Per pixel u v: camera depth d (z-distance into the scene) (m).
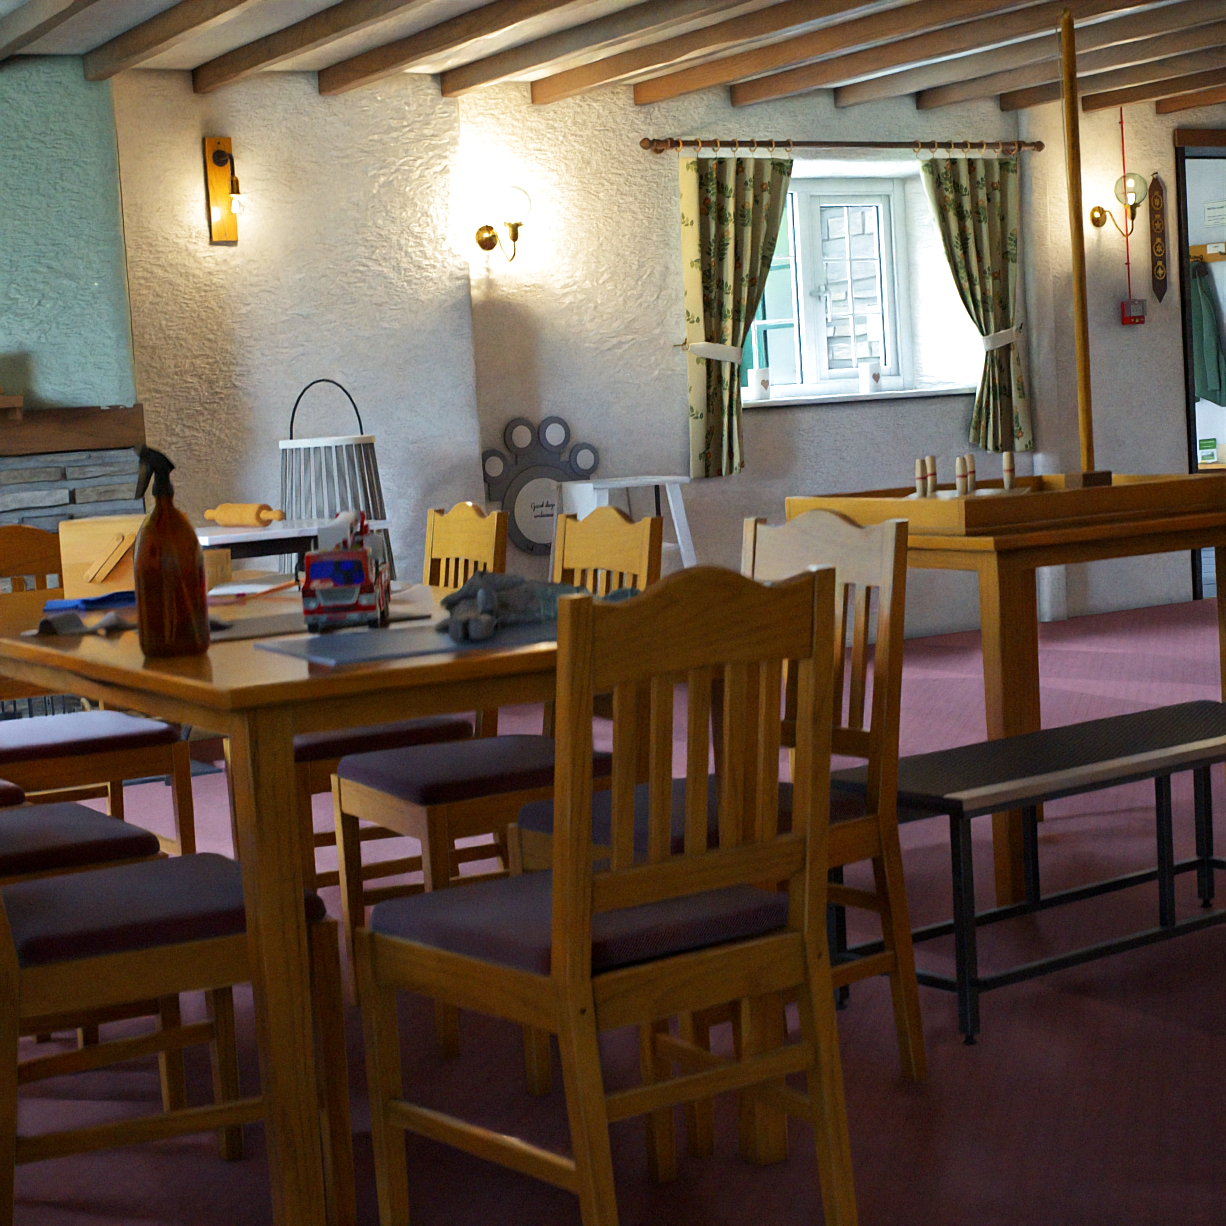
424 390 7.906
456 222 7.936
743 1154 3.102
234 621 3.449
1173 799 5.482
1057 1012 3.719
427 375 7.909
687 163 8.431
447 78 7.833
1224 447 12.909
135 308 7.366
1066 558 4.411
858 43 7.253
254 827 2.673
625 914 2.609
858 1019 3.754
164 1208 3.046
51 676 3.346
